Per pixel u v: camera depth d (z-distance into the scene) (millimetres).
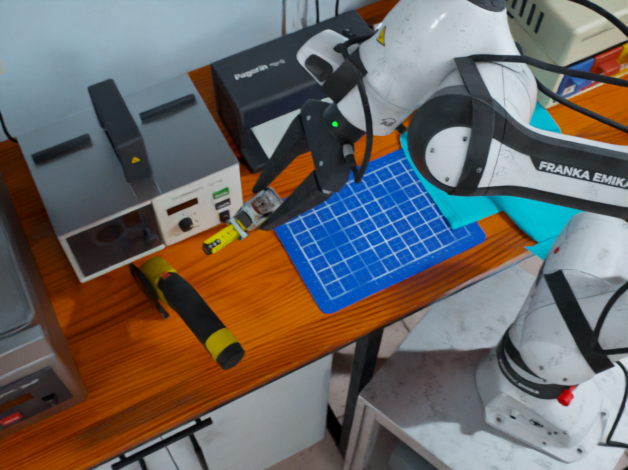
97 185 1121
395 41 744
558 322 960
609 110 1382
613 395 1308
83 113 1190
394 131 1359
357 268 1218
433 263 1222
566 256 1017
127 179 1113
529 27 1316
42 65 1268
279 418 1529
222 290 1202
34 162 1143
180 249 1240
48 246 1243
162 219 1164
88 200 1108
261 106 1217
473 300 1399
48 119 1369
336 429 1871
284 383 1376
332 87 795
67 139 1164
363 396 1308
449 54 734
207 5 1333
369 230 1253
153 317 1179
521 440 1268
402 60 746
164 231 1192
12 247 972
